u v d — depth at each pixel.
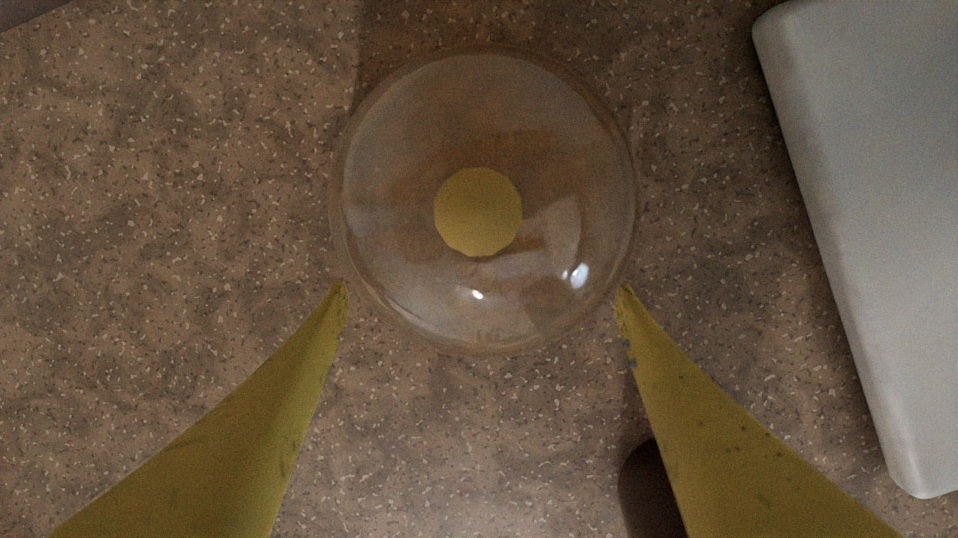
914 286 0.245
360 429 0.297
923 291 0.245
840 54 0.233
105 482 0.307
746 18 0.260
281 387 0.115
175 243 0.286
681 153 0.270
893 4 0.229
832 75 0.234
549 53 0.266
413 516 0.303
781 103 0.246
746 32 0.261
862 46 0.232
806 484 0.092
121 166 0.281
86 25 0.272
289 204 0.281
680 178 0.272
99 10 0.271
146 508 0.086
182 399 0.298
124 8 0.270
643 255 0.278
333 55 0.269
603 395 0.289
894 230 0.242
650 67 0.265
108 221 0.285
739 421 0.106
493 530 0.302
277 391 0.114
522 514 0.300
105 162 0.281
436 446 0.296
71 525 0.084
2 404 0.302
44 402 0.301
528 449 0.295
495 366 0.289
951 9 0.228
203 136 0.277
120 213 0.285
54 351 0.297
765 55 0.244
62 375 0.299
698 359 0.284
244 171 0.279
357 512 0.303
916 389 0.252
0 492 0.310
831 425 0.286
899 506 0.291
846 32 0.231
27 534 0.313
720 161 0.270
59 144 0.281
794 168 0.257
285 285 0.287
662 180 0.272
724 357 0.283
